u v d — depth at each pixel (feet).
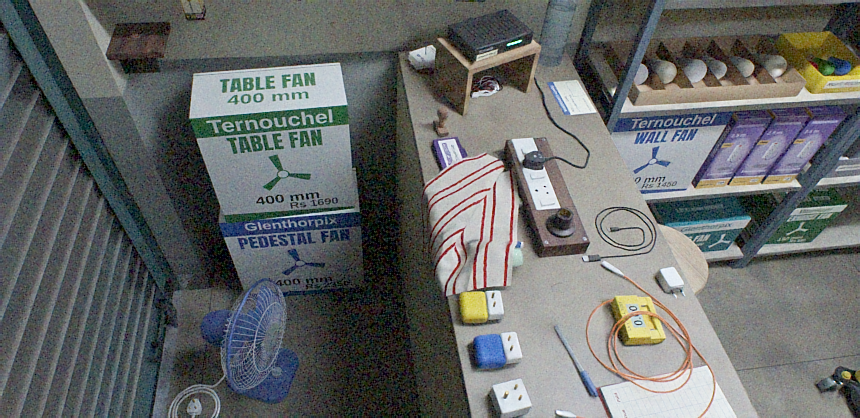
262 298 5.194
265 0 4.661
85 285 4.750
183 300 6.754
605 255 3.804
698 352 3.350
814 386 6.447
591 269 3.723
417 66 4.951
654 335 3.348
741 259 7.305
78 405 4.427
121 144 4.983
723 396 3.159
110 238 5.236
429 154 4.353
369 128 5.909
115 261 5.320
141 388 5.692
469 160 4.250
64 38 4.152
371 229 7.240
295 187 5.437
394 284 7.055
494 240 3.743
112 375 5.094
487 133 4.545
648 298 3.515
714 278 7.363
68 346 4.390
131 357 5.488
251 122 4.732
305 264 6.404
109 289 5.127
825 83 5.129
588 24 5.212
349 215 5.848
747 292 7.246
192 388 6.065
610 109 4.919
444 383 3.960
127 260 5.621
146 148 5.062
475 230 3.878
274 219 5.722
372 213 6.994
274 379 6.058
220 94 4.792
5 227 3.692
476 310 3.356
